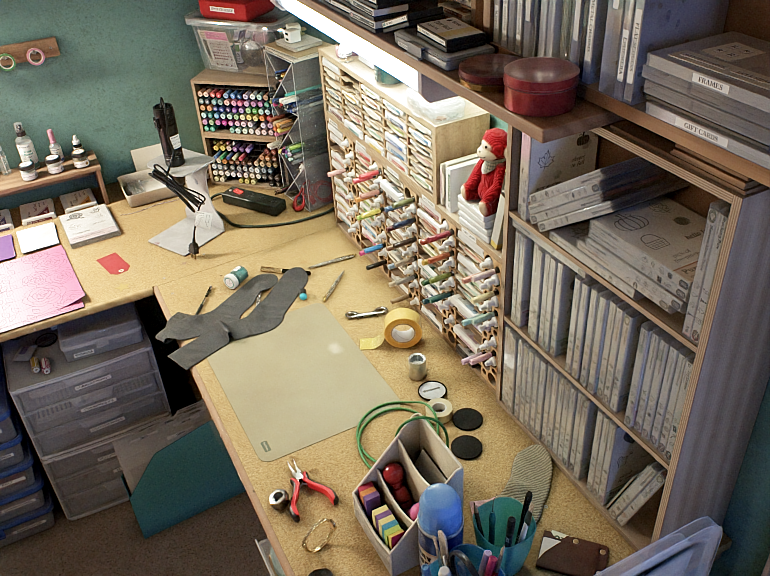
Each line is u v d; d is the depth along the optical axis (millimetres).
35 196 2296
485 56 1086
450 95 1210
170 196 2273
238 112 2186
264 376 1598
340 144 1825
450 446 1412
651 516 1248
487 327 1451
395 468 1238
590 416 1230
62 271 1969
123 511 2280
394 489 1244
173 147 1927
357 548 1243
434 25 1157
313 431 1461
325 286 1857
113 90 2247
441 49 1117
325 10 1414
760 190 822
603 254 1055
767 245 877
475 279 1333
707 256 884
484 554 1029
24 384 1977
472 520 1275
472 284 1474
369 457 1394
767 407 1069
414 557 1196
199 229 2106
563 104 949
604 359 1138
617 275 1047
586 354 1171
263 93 2132
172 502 2182
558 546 1217
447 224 1480
